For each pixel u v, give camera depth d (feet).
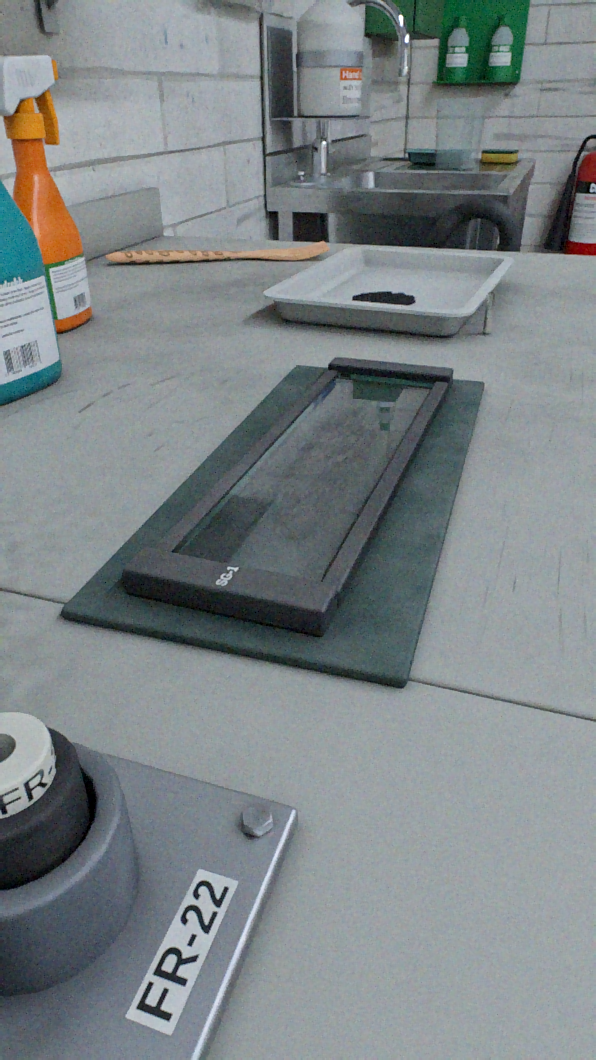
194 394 1.785
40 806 0.539
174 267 3.107
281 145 5.267
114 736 0.834
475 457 1.459
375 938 0.631
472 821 0.732
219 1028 0.572
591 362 1.959
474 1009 0.582
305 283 2.527
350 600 1.020
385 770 0.788
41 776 0.541
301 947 0.626
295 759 0.802
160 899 0.637
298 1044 0.562
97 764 0.634
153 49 3.605
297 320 2.316
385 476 1.280
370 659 0.913
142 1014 0.556
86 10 3.088
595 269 2.974
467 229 4.994
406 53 5.131
